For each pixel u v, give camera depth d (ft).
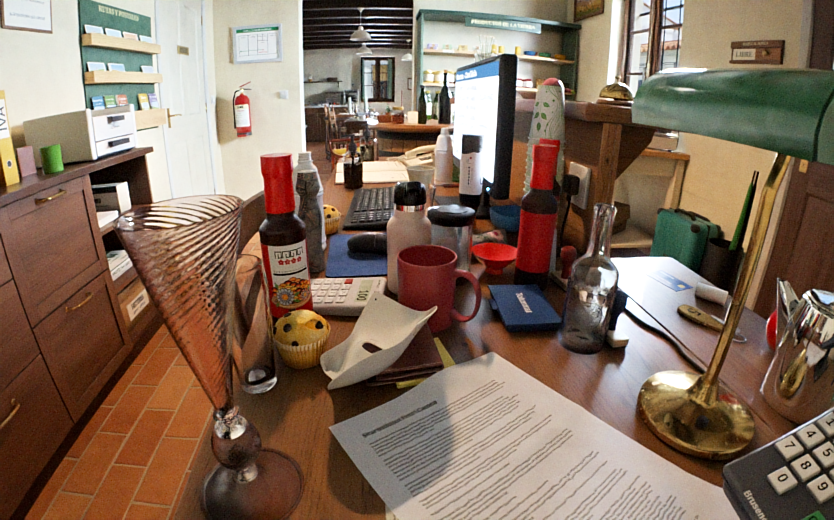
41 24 4.081
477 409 1.369
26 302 3.087
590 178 2.569
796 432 0.717
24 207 3.063
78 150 4.224
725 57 5.999
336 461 1.142
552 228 2.101
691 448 1.107
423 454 1.179
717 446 1.084
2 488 2.405
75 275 3.942
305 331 1.494
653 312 2.009
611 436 1.228
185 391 4.870
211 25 10.665
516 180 4.024
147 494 3.342
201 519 0.903
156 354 5.545
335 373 1.464
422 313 1.613
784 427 1.169
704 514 0.905
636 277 2.427
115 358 4.644
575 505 0.993
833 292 1.177
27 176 3.683
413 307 1.783
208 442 1.159
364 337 1.607
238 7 10.685
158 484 3.480
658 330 1.809
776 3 4.623
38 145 4.082
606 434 1.238
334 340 1.748
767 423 1.204
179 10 8.520
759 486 0.671
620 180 10.047
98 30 5.430
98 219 4.789
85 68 5.318
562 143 2.583
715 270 6.032
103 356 4.407
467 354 1.678
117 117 4.650
